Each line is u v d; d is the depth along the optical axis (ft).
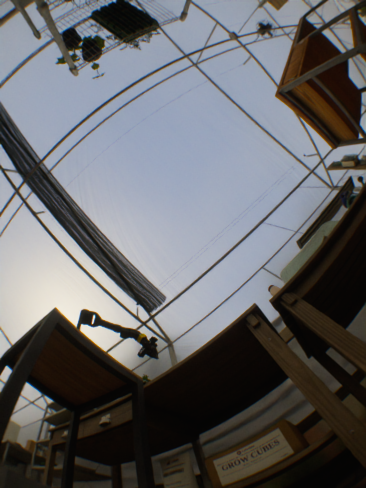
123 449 2.349
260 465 1.096
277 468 0.818
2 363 1.592
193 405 2.896
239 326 2.593
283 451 1.125
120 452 2.379
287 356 1.732
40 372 1.940
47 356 1.911
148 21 1.774
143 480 0.844
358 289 2.986
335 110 2.080
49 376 1.980
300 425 2.143
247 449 1.373
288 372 1.571
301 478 1.184
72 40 1.685
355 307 2.947
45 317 1.769
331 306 2.822
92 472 2.297
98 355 1.943
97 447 2.227
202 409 2.992
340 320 3.038
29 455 2.812
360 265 2.820
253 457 1.237
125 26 1.761
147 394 2.599
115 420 2.248
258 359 2.894
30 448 3.285
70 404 2.109
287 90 2.206
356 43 0.786
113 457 2.429
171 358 6.176
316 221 4.493
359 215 2.349
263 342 2.104
